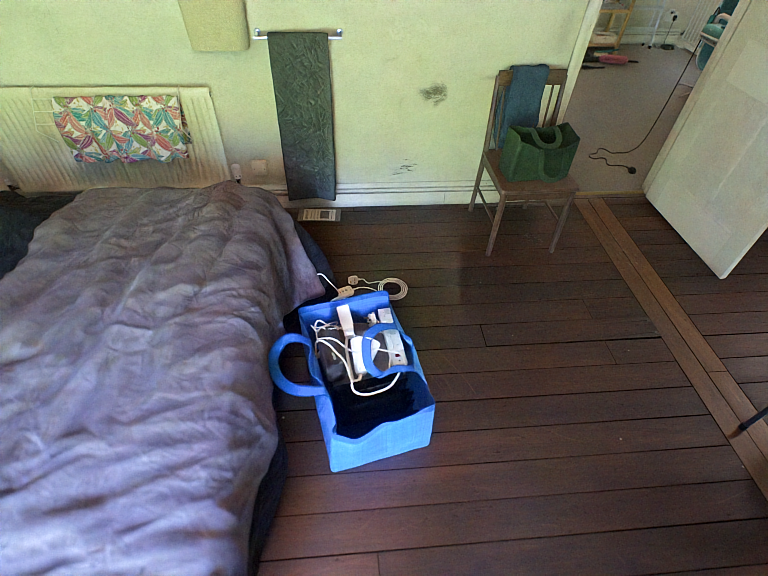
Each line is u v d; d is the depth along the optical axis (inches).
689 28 208.14
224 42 82.15
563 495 66.87
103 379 47.61
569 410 76.71
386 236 107.42
